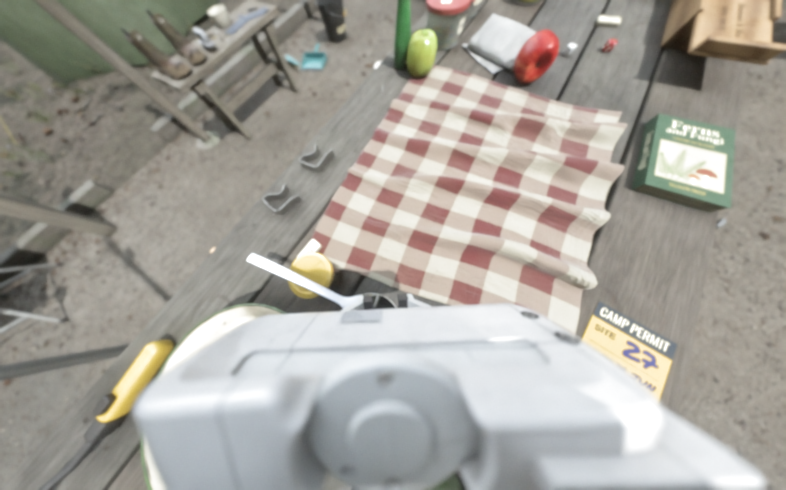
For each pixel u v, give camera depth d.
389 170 0.345
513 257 0.262
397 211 0.317
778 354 0.771
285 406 0.050
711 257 0.906
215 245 1.213
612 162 0.306
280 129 1.494
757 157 1.036
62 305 1.188
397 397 0.056
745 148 1.059
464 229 0.294
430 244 0.290
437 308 0.113
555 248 0.271
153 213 1.352
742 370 0.767
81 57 1.798
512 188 0.306
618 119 0.329
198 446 0.051
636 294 0.244
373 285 0.282
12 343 1.140
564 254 0.268
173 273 1.179
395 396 0.056
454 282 0.271
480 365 0.069
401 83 0.417
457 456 0.061
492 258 0.274
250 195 1.314
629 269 0.254
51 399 1.011
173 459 0.052
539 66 0.345
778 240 0.898
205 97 1.300
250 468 0.052
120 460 0.244
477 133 0.351
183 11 1.984
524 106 0.360
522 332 0.084
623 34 0.395
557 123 0.320
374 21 1.842
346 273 0.293
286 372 0.072
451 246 0.281
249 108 1.615
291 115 1.533
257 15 1.189
